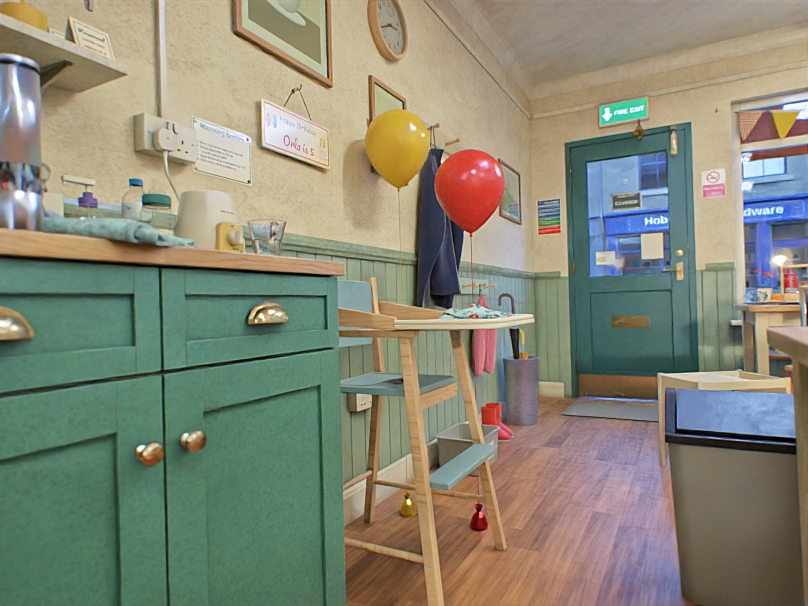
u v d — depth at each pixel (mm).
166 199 1022
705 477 1321
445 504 2071
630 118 3987
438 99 2762
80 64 983
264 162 1599
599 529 1807
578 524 1852
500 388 3536
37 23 942
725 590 1316
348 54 2022
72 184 1094
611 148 4109
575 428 3240
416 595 1429
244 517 919
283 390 1005
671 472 1378
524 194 4207
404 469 2293
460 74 3050
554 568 1552
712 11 3281
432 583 1269
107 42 1041
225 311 894
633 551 1643
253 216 1551
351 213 2009
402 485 1829
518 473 2420
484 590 1444
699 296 3825
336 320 1163
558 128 4298
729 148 3730
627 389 4064
